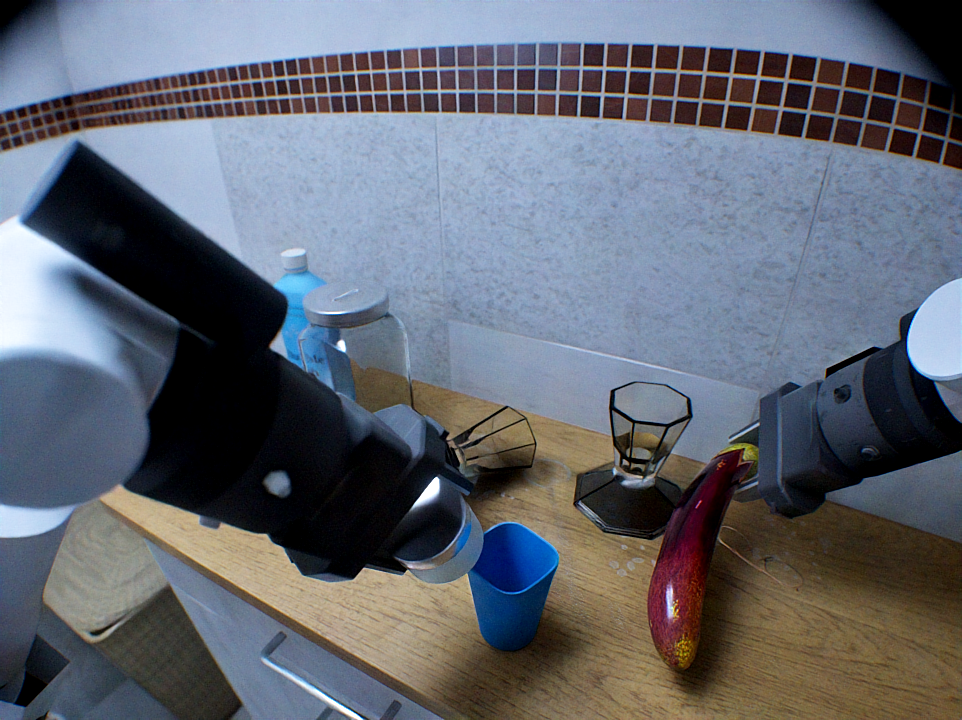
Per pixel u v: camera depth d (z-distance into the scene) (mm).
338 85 623
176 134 807
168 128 809
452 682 450
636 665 454
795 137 429
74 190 155
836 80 387
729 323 552
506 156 574
